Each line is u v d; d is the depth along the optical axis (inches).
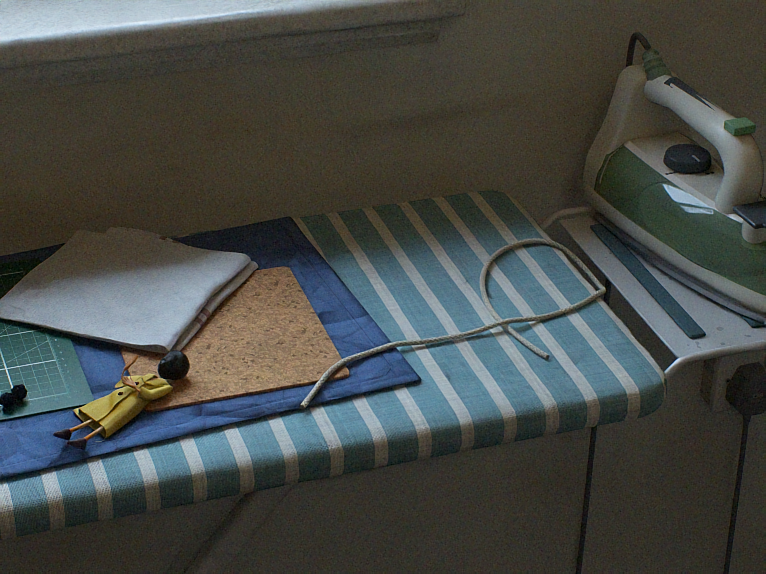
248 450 52.98
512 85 68.16
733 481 82.98
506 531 79.84
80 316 58.39
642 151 65.13
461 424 54.55
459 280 61.83
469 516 78.65
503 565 80.85
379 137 67.39
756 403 77.43
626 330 59.26
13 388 54.49
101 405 53.90
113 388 55.51
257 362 56.71
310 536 76.22
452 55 66.64
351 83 65.84
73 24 60.38
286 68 64.65
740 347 59.15
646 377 56.72
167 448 53.00
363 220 65.52
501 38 66.96
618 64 69.26
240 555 75.48
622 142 65.92
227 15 61.43
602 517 81.37
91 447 52.77
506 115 68.76
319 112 66.01
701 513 83.35
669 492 81.97
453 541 79.09
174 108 63.99
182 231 66.65
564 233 72.53
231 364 56.59
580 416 55.73
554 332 58.96
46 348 57.28
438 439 54.31
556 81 68.72
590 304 60.55
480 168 69.59
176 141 64.68
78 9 61.54
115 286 59.99
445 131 68.22
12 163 63.01
